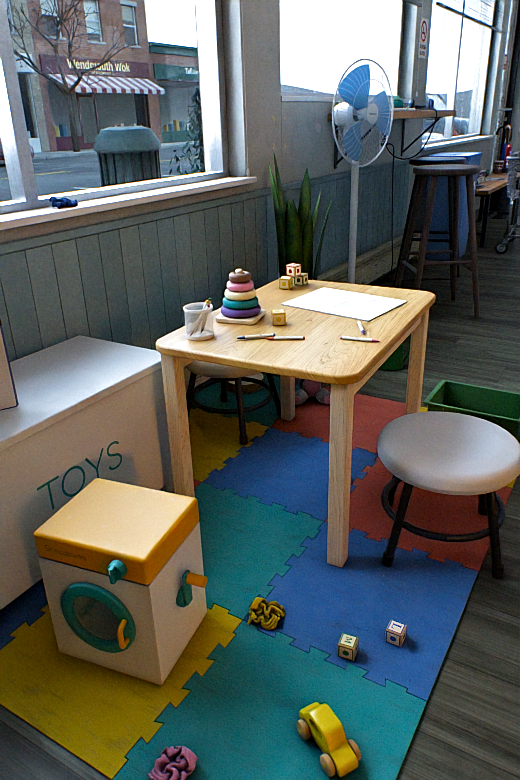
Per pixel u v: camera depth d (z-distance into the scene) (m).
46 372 1.509
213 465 1.887
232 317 1.558
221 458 1.925
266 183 2.597
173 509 1.165
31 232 1.636
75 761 1.028
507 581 1.390
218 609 1.331
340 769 0.968
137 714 1.101
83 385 1.427
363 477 1.801
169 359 1.451
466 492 1.288
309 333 1.474
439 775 0.988
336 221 3.256
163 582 1.106
